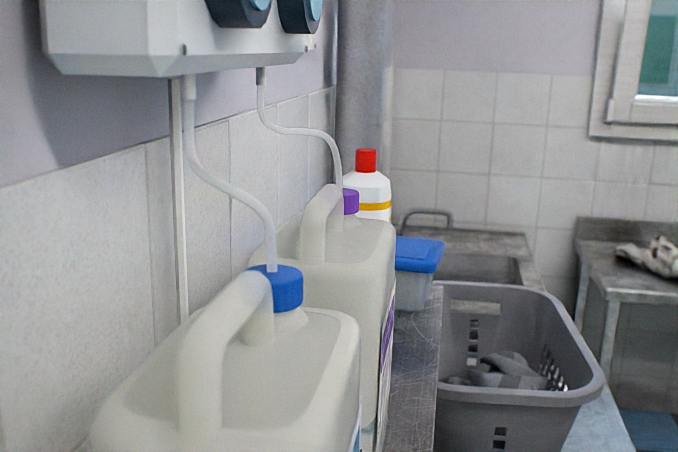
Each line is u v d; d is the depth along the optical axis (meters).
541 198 2.549
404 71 2.514
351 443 0.414
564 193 2.530
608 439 1.274
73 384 0.437
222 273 0.723
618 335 2.636
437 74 2.496
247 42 0.477
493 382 1.188
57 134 0.413
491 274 2.336
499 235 2.560
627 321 2.616
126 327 0.508
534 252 2.608
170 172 0.569
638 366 2.655
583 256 2.376
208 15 0.399
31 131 0.387
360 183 0.885
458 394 1.012
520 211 2.576
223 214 0.713
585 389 1.023
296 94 1.036
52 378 0.412
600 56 2.359
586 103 2.432
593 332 2.651
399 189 2.635
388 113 2.439
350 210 0.671
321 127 1.212
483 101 2.493
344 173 1.293
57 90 0.409
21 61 0.372
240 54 0.465
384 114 2.300
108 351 0.482
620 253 2.280
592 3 2.348
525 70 2.446
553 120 2.468
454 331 1.480
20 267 0.373
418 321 1.041
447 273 2.362
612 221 2.504
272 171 0.898
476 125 2.520
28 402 0.388
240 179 0.763
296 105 1.008
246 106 0.790
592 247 2.436
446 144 2.558
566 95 2.437
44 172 0.399
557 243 2.583
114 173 0.473
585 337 2.662
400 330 1.007
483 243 2.449
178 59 0.366
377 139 1.284
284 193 0.973
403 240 1.136
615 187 2.491
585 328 2.652
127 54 0.353
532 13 2.391
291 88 1.001
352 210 0.673
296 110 1.011
